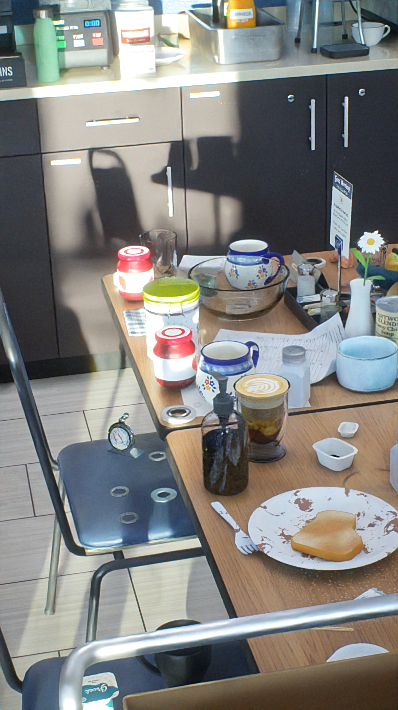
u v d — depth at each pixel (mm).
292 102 3821
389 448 2026
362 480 1937
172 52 3924
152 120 3755
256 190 3906
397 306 2284
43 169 3746
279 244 3992
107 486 2536
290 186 3924
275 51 3832
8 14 3919
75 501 2500
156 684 1971
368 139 3916
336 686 1218
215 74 3715
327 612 1304
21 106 3662
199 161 3833
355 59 3818
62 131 3714
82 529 2407
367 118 3889
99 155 3764
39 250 3840
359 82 3839
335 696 1221
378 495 1895
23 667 2759
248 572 1724
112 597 2984
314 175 3926
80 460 2640
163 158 3807
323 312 2421
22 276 3861
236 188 3891
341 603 1313
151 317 2327
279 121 3836
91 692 1879
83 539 2389
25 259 3842
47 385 4057
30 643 2835
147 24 3962
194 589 3002
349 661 1211
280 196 3930
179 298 2296
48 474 2317
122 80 3669
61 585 3037
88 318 3958
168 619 2898
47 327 3942
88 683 1900
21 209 3780
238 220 3933
